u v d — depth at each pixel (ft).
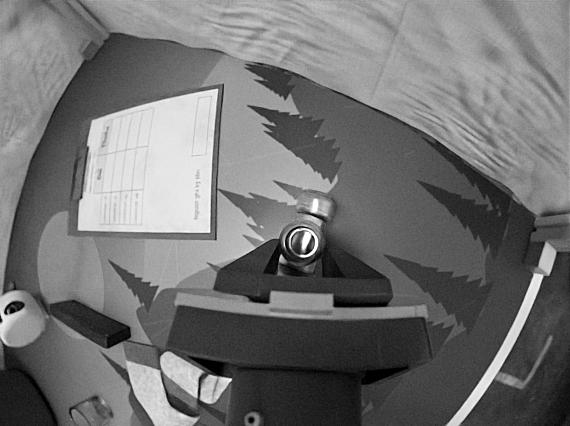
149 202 1.051
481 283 0.845
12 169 1.123
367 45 0.656
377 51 0.657
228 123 1.056
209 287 0.988
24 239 1.203
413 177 0.935
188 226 1.013
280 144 1.016
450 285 0.867
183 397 0.871
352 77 0.864
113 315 1.034
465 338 0.825
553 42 0.238
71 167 1.176
